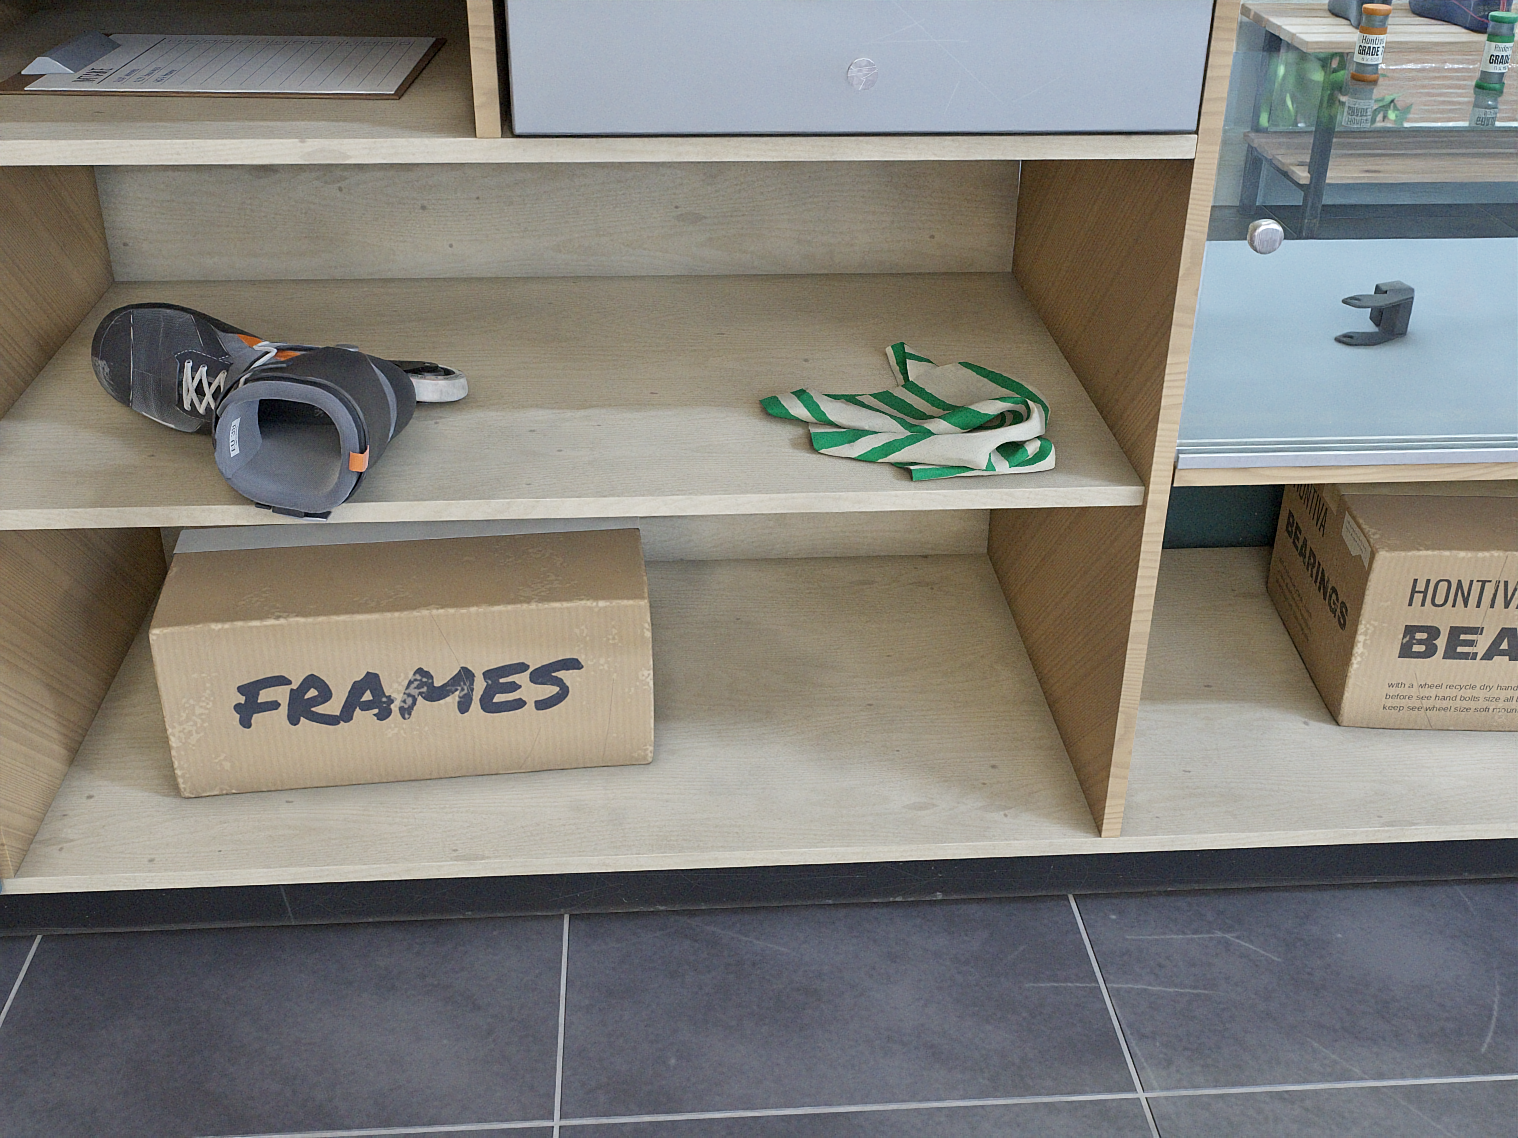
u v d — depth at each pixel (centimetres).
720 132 118.4
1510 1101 142.0
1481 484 173.3
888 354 160.5
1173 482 136.5
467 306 173.1
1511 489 172.3
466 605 152.3
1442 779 162.9
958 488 136.7
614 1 113.5
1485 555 160.3
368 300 174.2
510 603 152.7
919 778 161.7
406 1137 136.8
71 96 127.9
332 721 155.0
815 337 166.6
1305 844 156.1
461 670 154.4
